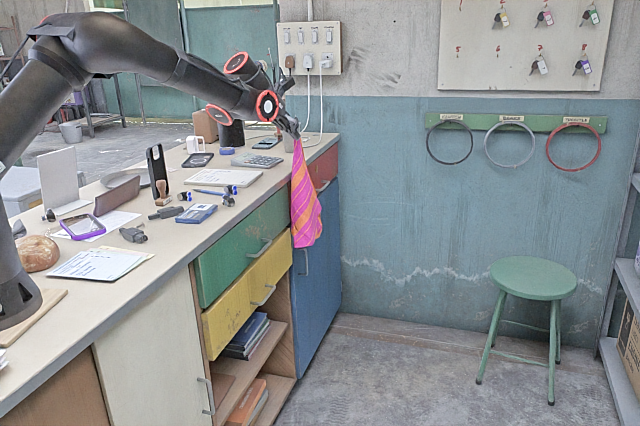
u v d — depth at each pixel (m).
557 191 1.939
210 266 1.175
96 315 0.858
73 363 0.838
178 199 1.397
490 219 2.062
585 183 1.896
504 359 2.090
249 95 1.205
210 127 1.971
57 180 1.332
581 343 2.136
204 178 1.535
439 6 1.830
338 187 2.152
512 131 1.910
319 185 1.901
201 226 1.210
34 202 1.929
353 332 2.305
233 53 6.406
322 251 2.010
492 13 1.769
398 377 2.011
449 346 2.184
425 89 1.953
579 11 1.686
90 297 0.916
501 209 2.033
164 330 1.058
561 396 1.881
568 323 2.121
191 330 1.160
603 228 1.936
